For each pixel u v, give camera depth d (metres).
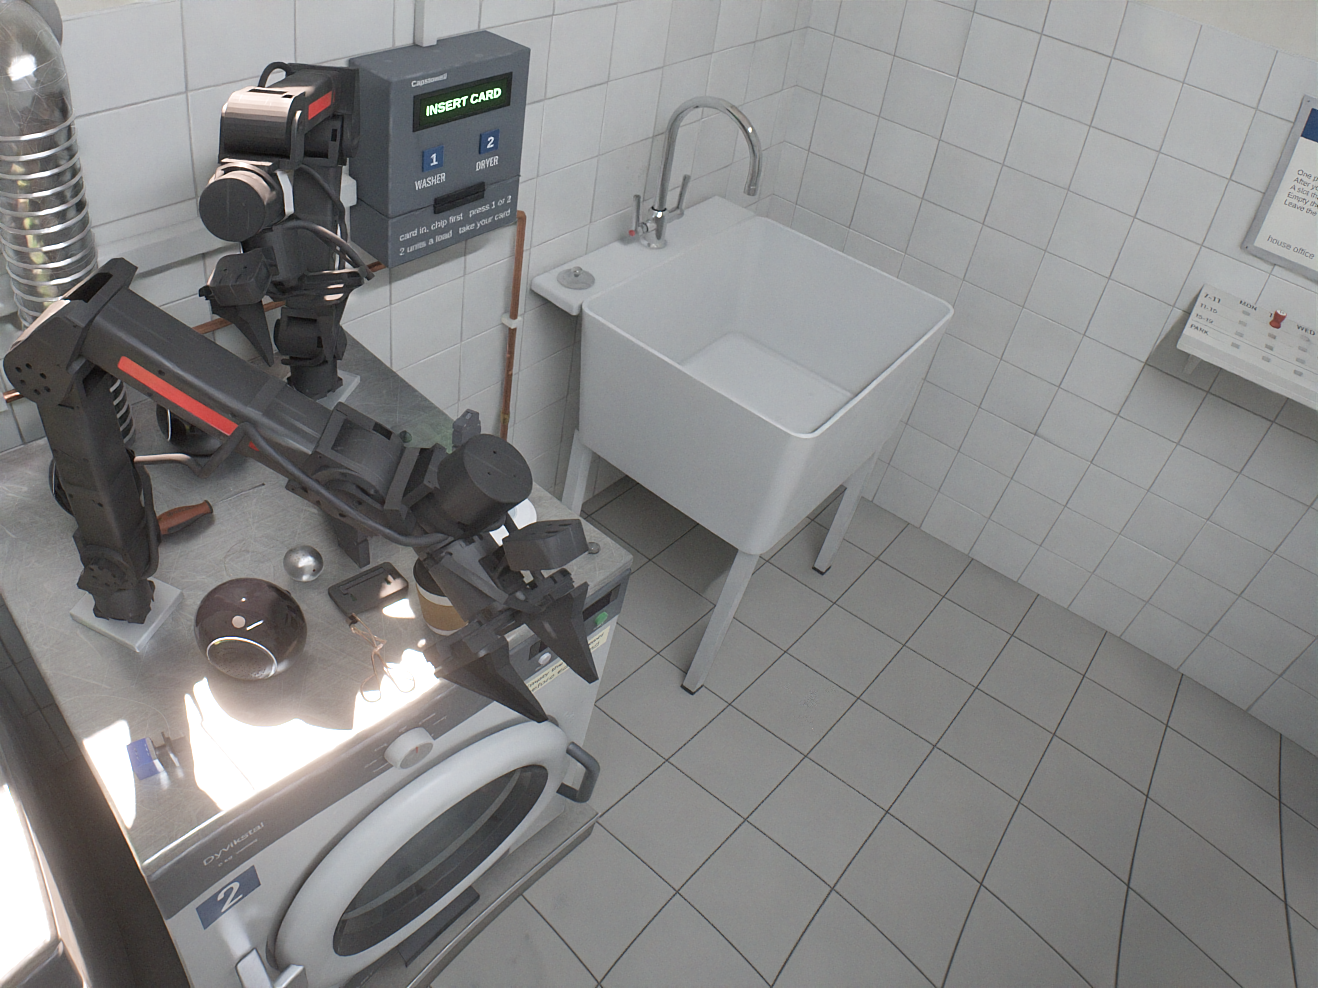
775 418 1.809
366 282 1.413
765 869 1.325
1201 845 1.376
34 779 0.815
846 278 1.853
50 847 0.680
